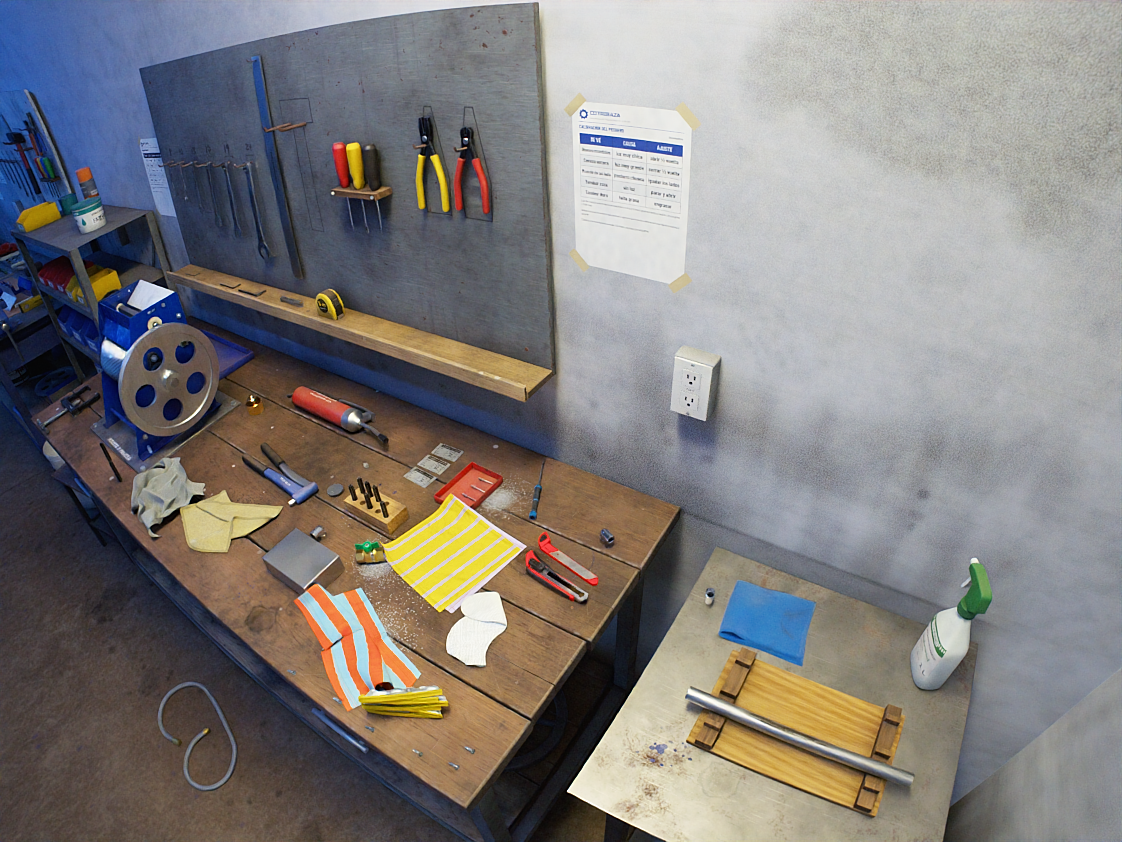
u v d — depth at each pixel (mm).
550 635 1088
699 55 804
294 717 1823
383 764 1524
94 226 1854
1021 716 1108
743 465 1190
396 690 944
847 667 1075
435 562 1223
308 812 1567
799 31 707
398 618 1122
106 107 1777
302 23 1131
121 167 1941
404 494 1382
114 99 1718
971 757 1262
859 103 723
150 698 1828
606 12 831
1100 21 523
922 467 972
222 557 1236
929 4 595
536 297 1197
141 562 2078
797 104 772
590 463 1424
